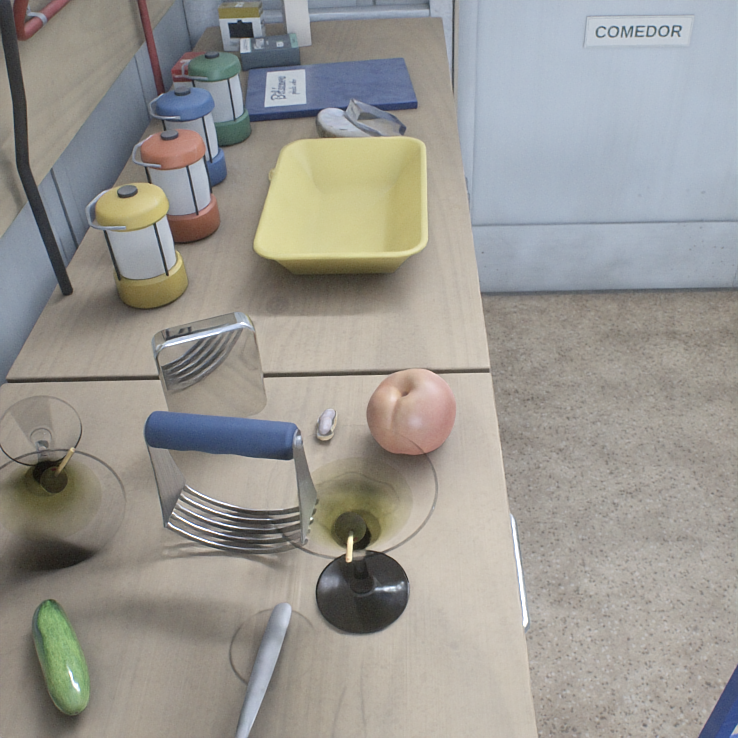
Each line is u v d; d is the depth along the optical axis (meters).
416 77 1.406
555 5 1.822
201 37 1.633
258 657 0.566
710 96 1.960
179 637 0.588
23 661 0.576
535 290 2.355
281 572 0.629
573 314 2.284
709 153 2.063
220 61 1.152
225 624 0.595
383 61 1.436
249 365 0.700
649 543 1.675
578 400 2.014
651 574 1.616
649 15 1.832
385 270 0.918
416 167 1.031
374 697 0.547
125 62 1.177
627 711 1.402
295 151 1.083
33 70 0.881
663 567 1.628
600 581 1.610
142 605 0.610
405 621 0.592
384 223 1.020
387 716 0.537
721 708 1.059
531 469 1.846
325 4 1.767
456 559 0.632
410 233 0.927
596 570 1.630
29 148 0.872
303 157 1.088
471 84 1.942
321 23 1.664
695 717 1.386
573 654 1.491
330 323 0.871
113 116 1.308
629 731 1.374
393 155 1.084
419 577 0.620
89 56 1.041
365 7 1.754
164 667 0.570
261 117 1.284
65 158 1.121
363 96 1.314
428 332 0.852
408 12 1.730
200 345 0.667
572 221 2.209
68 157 1.131
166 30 1.603
